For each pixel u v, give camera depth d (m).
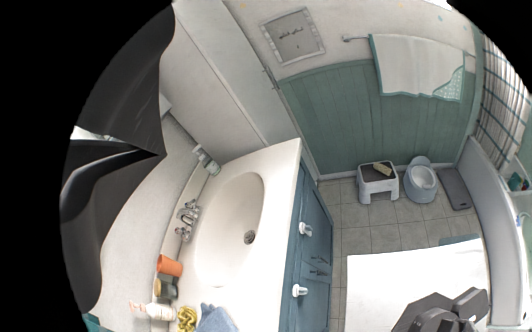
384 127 0.903
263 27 0.350
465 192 0.877
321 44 0.463
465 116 0.567
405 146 1.005
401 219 1.063
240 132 0.579
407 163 1.155
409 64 0.409
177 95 0.349
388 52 0.391
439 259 0.311
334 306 0.938
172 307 0.348
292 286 0.431
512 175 0.342
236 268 0.522
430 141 0.894
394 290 0.327
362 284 0.366
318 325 0.629
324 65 0.589
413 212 1.048
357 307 0.340
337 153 1.186
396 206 1.126
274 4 0.216
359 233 1.138
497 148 0.377
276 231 0.367
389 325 0.285
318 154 1.215
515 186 0.330
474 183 0.762
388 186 1.051
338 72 0.617
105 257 0.155
